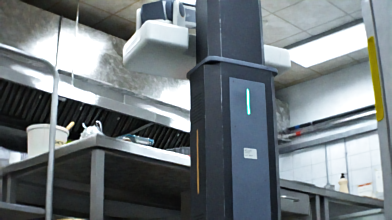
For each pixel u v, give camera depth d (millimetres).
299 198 3211
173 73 2306
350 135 7489
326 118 7806
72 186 3055
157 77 6639
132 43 2155
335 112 7797
